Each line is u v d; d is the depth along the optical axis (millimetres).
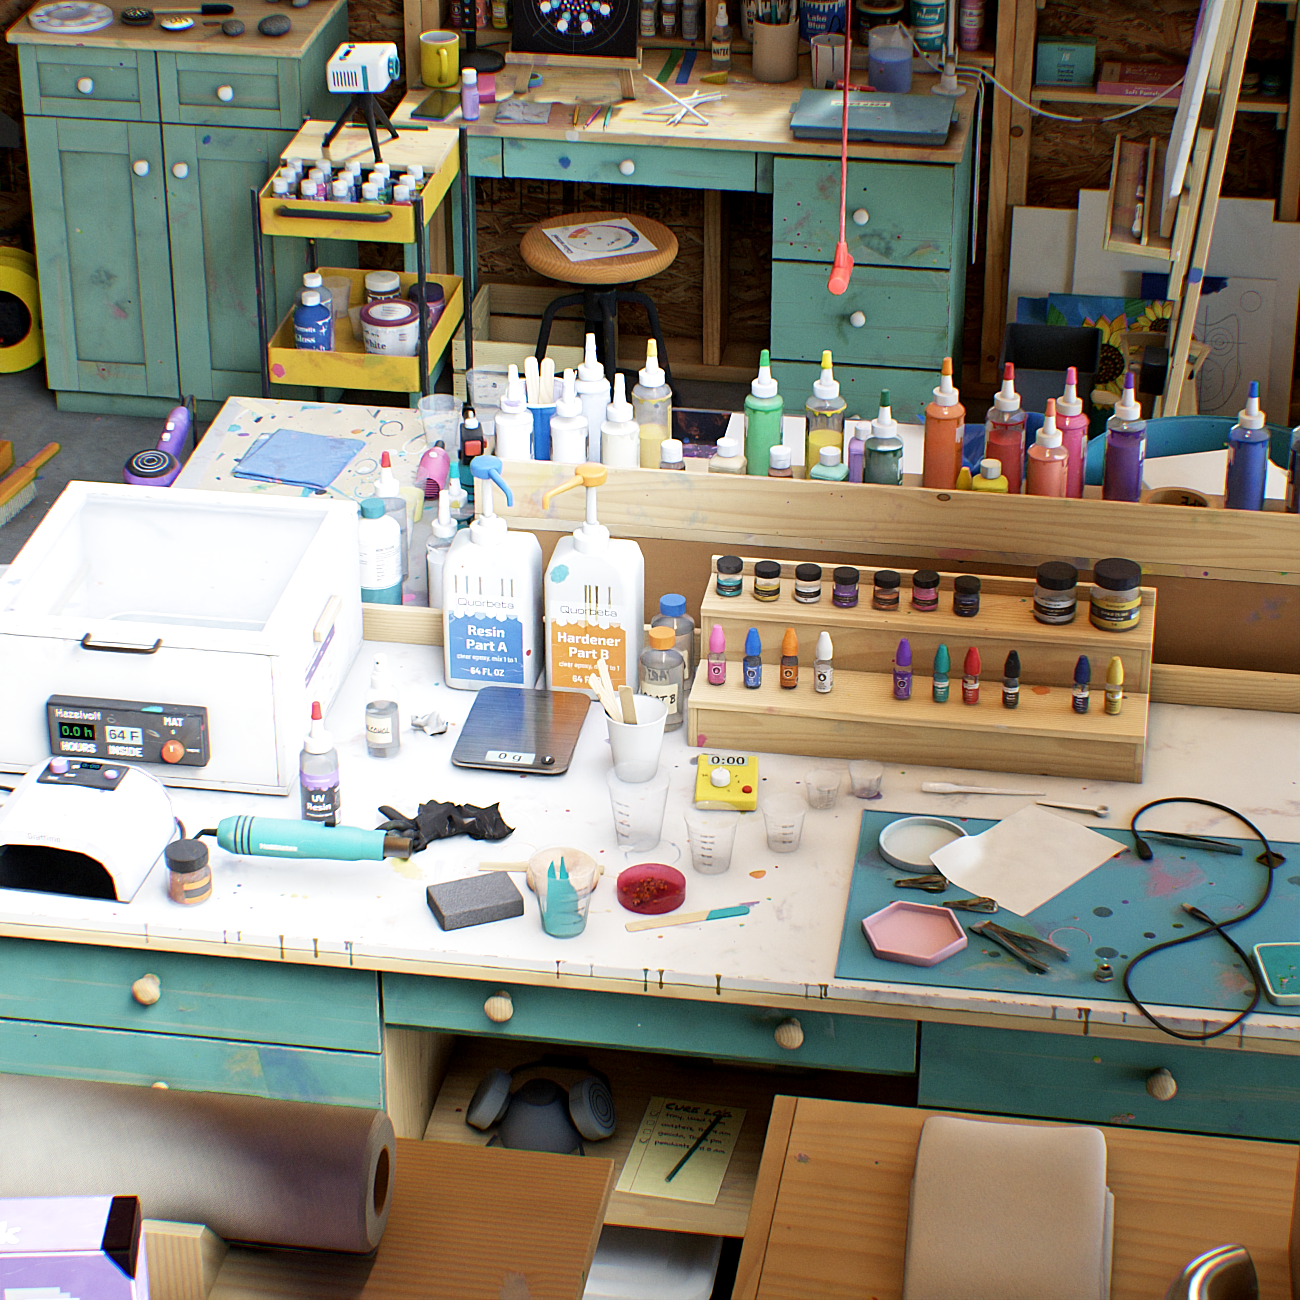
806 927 3951
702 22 7258
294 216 6265
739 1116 4368
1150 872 4054
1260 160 7203
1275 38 7076
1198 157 6206
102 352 7219
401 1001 4013
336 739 4334
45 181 7046
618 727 4195
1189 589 4407
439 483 4971
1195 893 4014
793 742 4292
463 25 6957
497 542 4345
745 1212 4197
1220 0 5894
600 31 6789
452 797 4208
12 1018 4125
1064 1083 3917
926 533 4429
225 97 6863
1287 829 4144
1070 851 4095
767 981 3857
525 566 4353
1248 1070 3869
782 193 6673
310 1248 2032
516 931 3943
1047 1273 2408
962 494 4395
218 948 3958
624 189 7462
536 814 4173
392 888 4024
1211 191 6036
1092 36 7136
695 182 6715
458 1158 2126
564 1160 2125
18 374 7519
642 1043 3985
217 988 4047
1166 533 4375
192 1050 4095
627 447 4474
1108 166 7262
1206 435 5010
